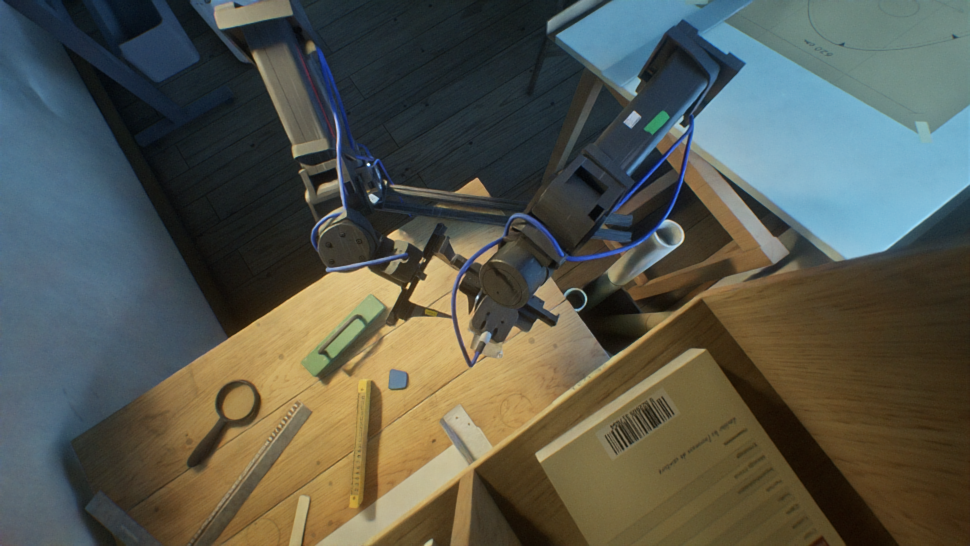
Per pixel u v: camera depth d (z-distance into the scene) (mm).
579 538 269
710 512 253
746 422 264
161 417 765
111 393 943
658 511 253
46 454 747
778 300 231
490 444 760
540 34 1925
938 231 791
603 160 378
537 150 1807
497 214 849
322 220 450
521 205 835
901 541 264
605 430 262
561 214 376
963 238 140
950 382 170
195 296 1497
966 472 190
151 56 1537
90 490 776
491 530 220
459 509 219
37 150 1218
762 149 718
